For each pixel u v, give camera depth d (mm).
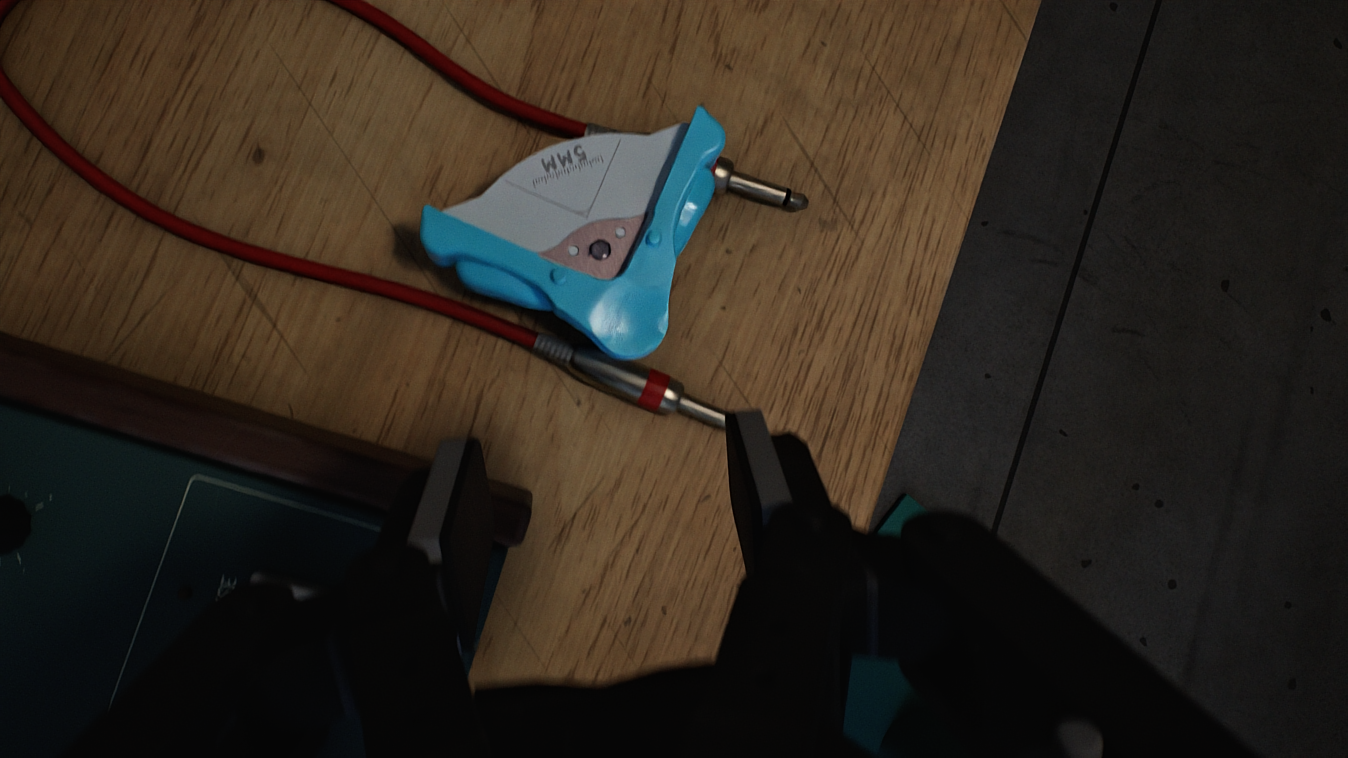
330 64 333
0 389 232
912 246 357
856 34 361
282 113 330
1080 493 1167
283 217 327
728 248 347
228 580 238
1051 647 113
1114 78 1218
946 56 365
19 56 319
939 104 363
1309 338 1227
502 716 111
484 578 173
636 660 331
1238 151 1234
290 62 331
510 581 328
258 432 240
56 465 235
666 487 337
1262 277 1225
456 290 333
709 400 342
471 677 323
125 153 322
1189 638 1172
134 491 237
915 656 139
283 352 323
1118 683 107
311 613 139
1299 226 1238
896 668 1105
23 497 233
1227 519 1191
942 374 1155
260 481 242
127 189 317
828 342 350
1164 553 1176
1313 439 1216
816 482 161
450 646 114
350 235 330
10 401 237
